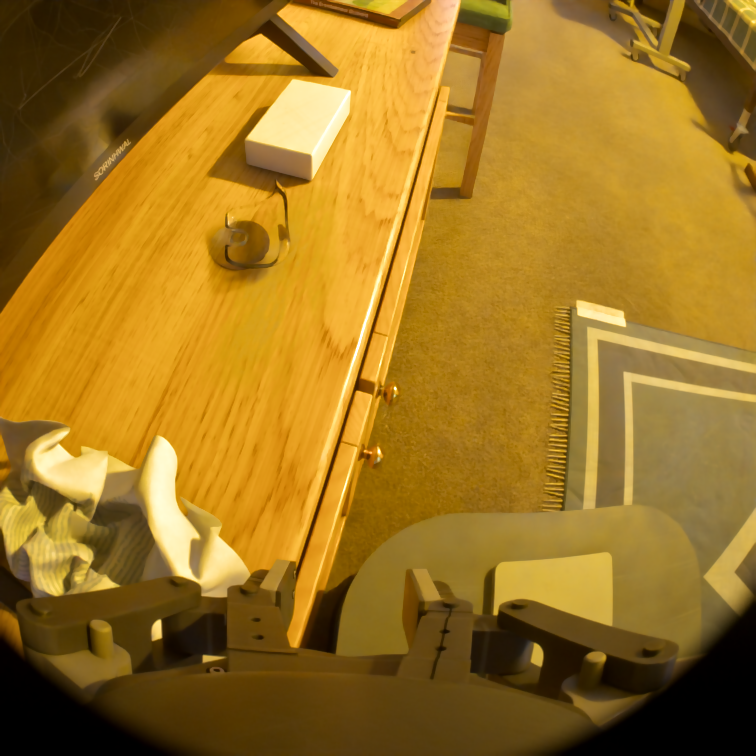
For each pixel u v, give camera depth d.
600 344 0.972
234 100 0.475
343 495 0.384
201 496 0.222
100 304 0.297
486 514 0.456
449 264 1.113
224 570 0.169
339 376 0.281
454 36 1.021
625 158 1.496
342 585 0.632
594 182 1.380
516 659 0.083
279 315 0.306
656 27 2.484
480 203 1.265
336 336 0.300
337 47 0.570
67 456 0.199
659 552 0.401
